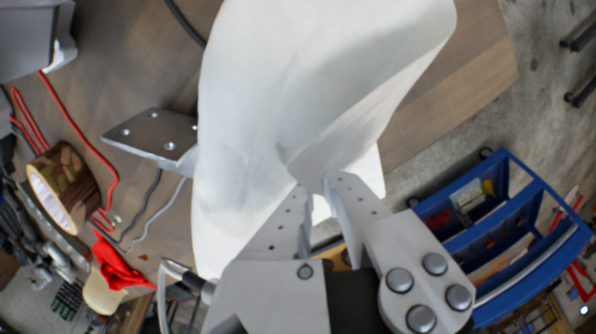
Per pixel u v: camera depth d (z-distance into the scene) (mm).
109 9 70
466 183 887
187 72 102
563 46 455
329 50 86
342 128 60
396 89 63
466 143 972
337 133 60
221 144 79
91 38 78
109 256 237
